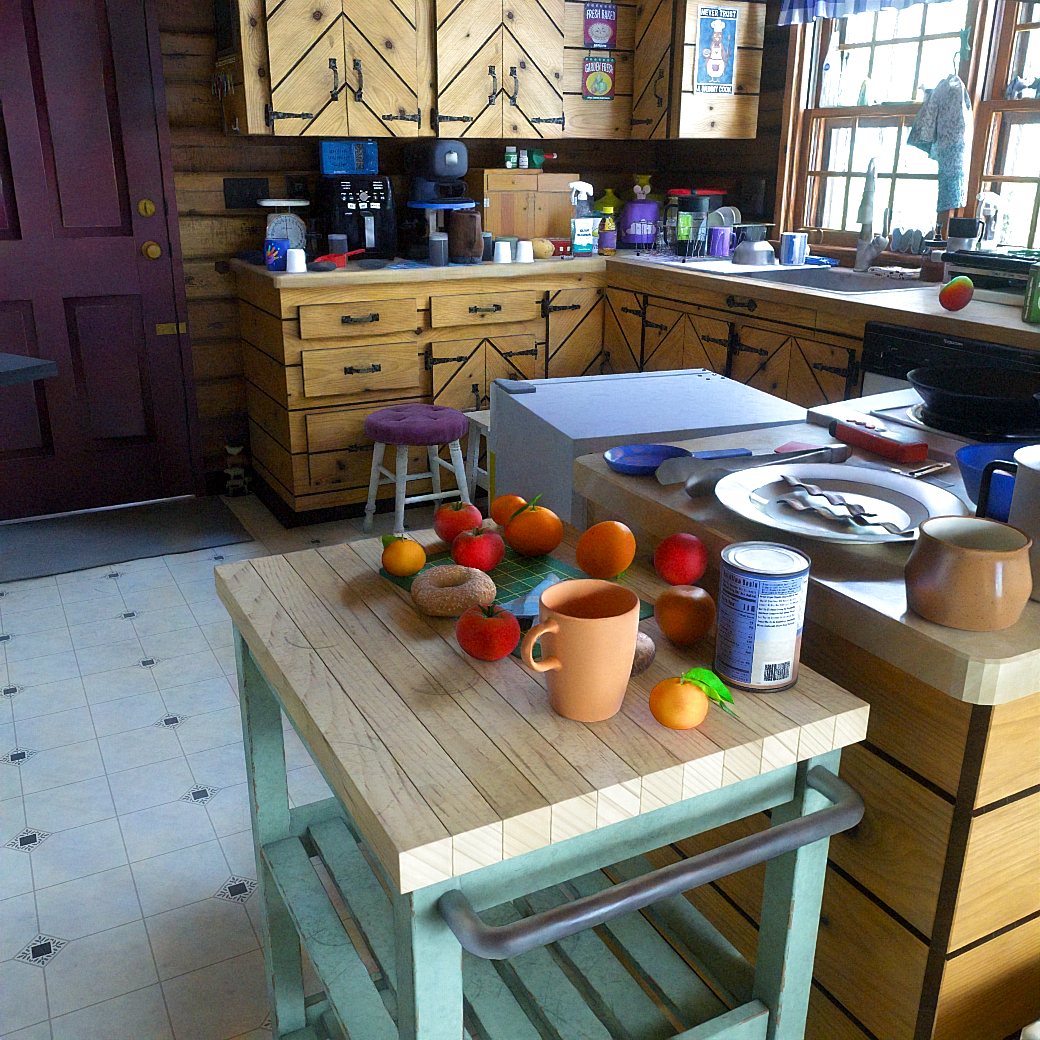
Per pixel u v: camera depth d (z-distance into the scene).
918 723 0.907
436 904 0.730
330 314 3.415
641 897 0.734
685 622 0.943
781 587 0.855
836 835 1.026
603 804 0.760
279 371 3.495
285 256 3.411
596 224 4.036
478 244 3.592
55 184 3.484
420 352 3.629
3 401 3.606
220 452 4.028
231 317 3.889
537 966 1.057
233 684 2.629
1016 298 2.708
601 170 4.441
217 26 3.475
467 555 1.102
